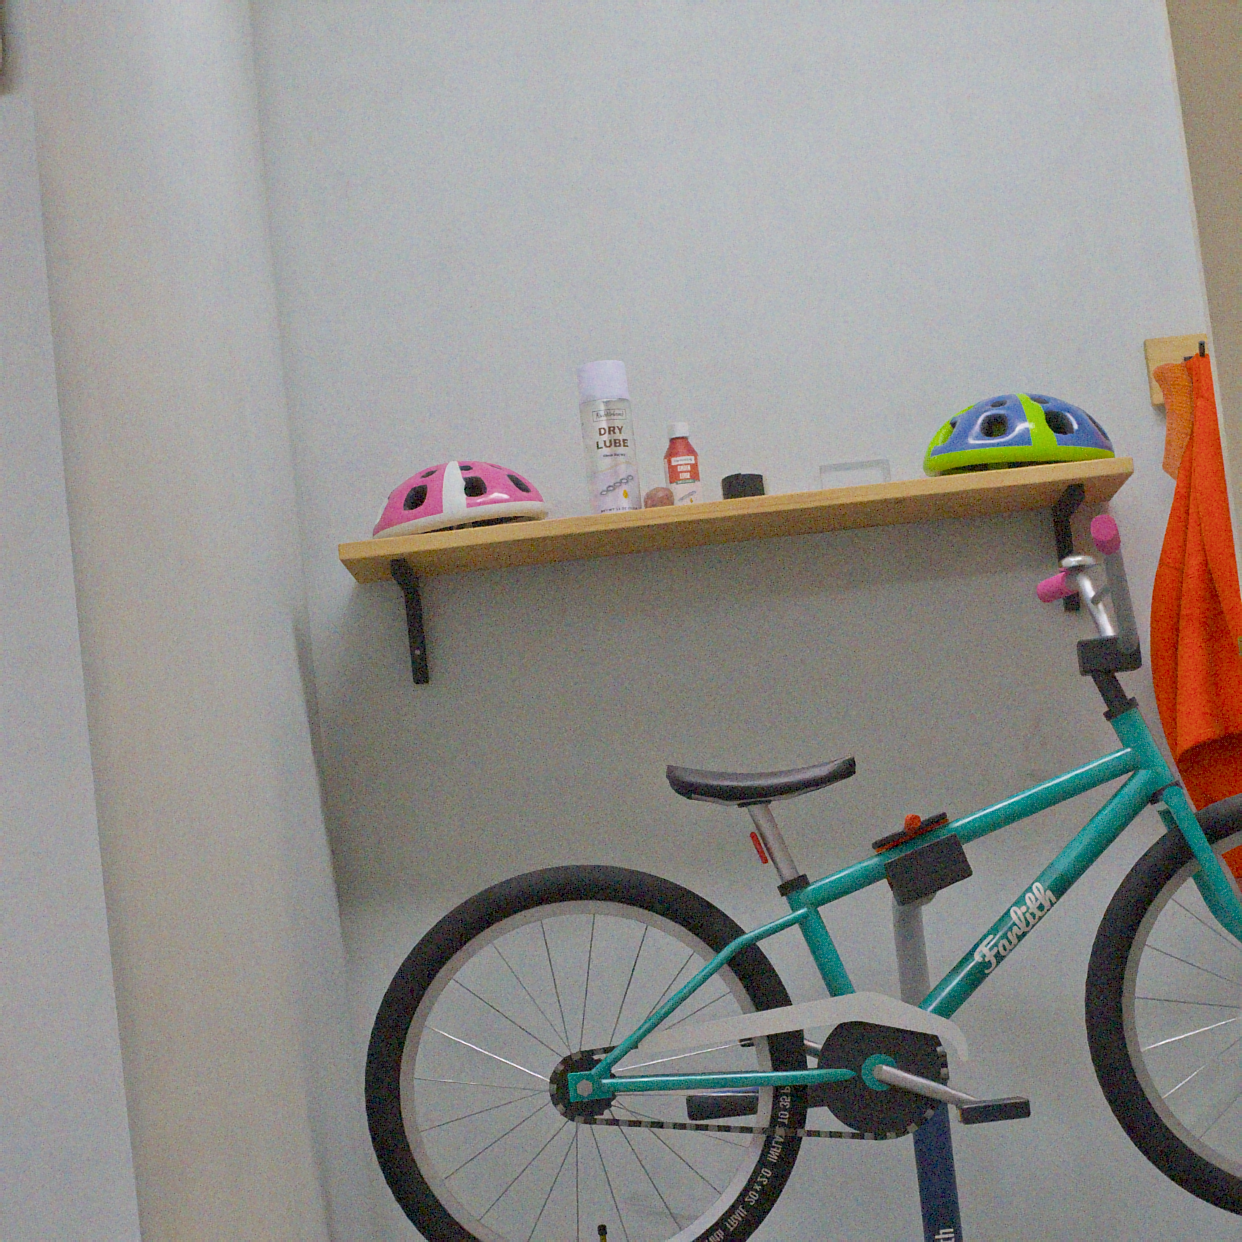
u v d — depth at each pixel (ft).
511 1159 13.624
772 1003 11.940
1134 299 13.833
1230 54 10.459
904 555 13.771
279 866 11.798
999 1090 13.622
